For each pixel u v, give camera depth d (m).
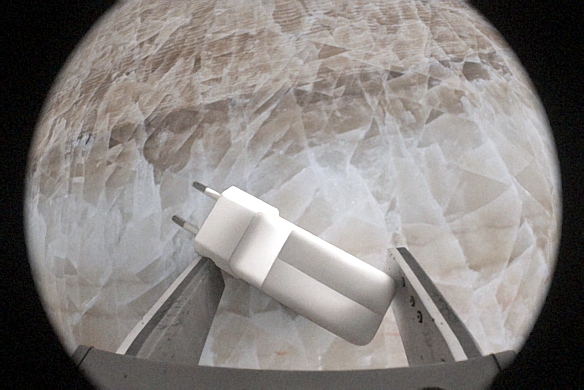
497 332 0.124
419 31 0.177
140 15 0.221
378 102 0.165
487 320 0.127
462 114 0.157
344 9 0.189
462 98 0.160
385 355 0.130
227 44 0.193
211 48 0.194
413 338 0.071
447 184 0.147
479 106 0.157
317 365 0.132
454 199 0.145
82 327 0.151
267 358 0.136
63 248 0.167
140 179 0.172
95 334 0.149
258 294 0.145
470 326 0.127
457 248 0.138
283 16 0.194
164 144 0.176
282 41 0.187
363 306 0.080
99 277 0.158
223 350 0.139
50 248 0.169
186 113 0.181
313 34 0.185
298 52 0.182
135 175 0.173
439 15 0.179
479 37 0.171
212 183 0.165
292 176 0.160
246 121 0.173
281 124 0.169
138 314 0.150
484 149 0.150
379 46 0.176
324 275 0.083
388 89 0.167
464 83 0.162
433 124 0.157
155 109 0.185
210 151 0.170
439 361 0.053
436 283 0.135
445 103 0.160
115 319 0.150
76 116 0.197
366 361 0.130
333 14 0.189
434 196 0.147
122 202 0.170
